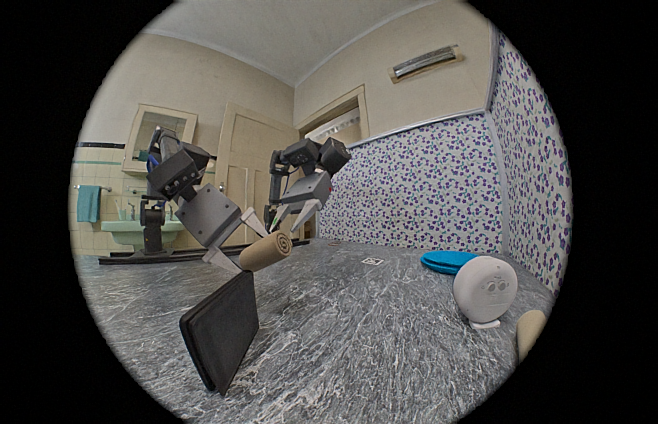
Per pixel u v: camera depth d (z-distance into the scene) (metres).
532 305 0.086
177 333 0.118
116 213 0.671
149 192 0.337
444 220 0.500
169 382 0.052
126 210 0.743
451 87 0.714
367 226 0.755
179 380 0.060
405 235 0.614
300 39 1.295
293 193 0.299
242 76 1.494
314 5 0.854
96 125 0.422
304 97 1.931
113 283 0.147
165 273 0.276
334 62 1.519
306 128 1.922
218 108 1.334
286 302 0.239
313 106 1.777
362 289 0.283
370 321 0.182
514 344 0.057
